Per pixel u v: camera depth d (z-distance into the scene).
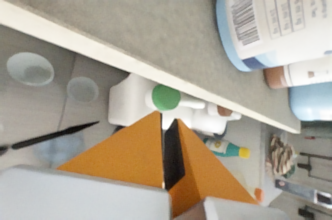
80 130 0.368
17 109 0.303
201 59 0.117
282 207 2.162
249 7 0.107
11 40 0.300
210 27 0.128
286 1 0.091
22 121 0.308
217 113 0.366
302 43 0.102
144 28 0.082
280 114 0.297
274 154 0.750
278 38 0.107
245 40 0.121
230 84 0.151
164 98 0.213
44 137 0.320
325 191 1.845
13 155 0.298
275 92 0.274
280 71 0.209
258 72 0.211
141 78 0.257
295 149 2.158
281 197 2.191
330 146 1.879
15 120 0.301
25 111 0.311
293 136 2.204
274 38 0.108
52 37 0.064
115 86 0.381
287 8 0.092
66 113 0.359
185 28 0.105
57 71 0.349
